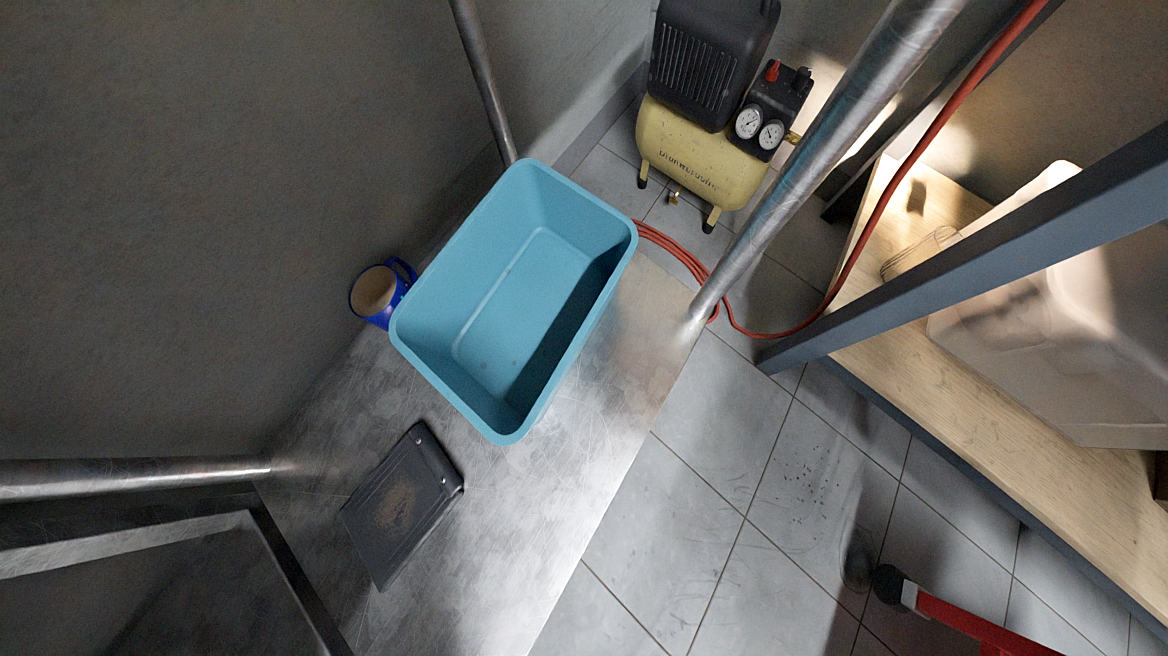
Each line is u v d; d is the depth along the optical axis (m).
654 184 0.825
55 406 0.239
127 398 0.282
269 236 0.328
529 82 0.545
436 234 0.540
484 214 0.393
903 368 0.449
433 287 0.370
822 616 0.513
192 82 0.228
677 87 0.555
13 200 0.179
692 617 0.520
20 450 0.230
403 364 0.447
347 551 0.371
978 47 0.423
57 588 0.292
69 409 0.248
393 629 0.344
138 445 0.307
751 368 0.657
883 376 0.446
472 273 0.422
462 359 0.443
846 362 0.459
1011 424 0.418
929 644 0.492
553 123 0.665
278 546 0.404
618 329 0.456
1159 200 0.159
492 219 0.410
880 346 0.461
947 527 0.548
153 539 0.315
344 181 0.368
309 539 0.376
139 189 0.230
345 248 0.411
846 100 0.164
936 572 0.525
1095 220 0.186
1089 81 0.387
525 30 0.481
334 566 0.366
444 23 0.374
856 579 0.528
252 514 0.409
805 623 0.511
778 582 0.532
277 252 0.342
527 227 0.490
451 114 0.447
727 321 0.693
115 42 0.187
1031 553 0.526
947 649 0.488
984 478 0.424
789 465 0.593
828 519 0.560
